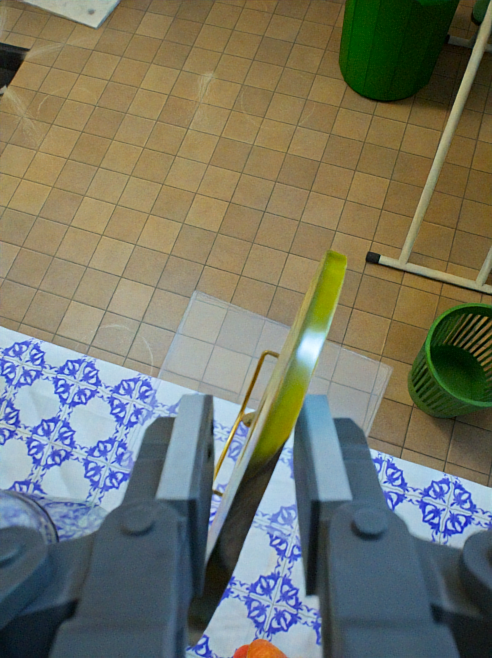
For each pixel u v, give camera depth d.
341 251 1.433
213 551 0.101
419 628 0.060
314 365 0.105
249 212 1.486
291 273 1.419
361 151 1.534
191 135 1.581
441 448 1.253
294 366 0.104
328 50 1.663
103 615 0.067
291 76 1.636
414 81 1.512
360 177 1.506
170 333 1.380
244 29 1.709
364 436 0.111
